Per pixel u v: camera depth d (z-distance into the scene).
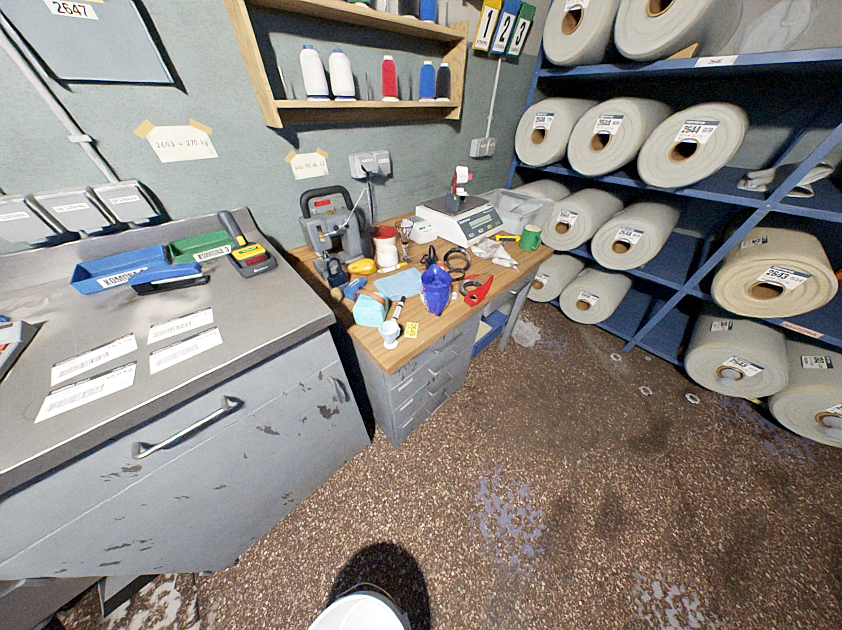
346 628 0.760
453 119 1.178
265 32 0.634
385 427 1.095
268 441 0.622
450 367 1.020
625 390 1.404
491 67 1.174
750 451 1.162
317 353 0.581
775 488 1.050
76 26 0.453
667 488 1.048
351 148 0.926
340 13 0.654
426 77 0.902
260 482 0.688
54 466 0.322
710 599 0.814
